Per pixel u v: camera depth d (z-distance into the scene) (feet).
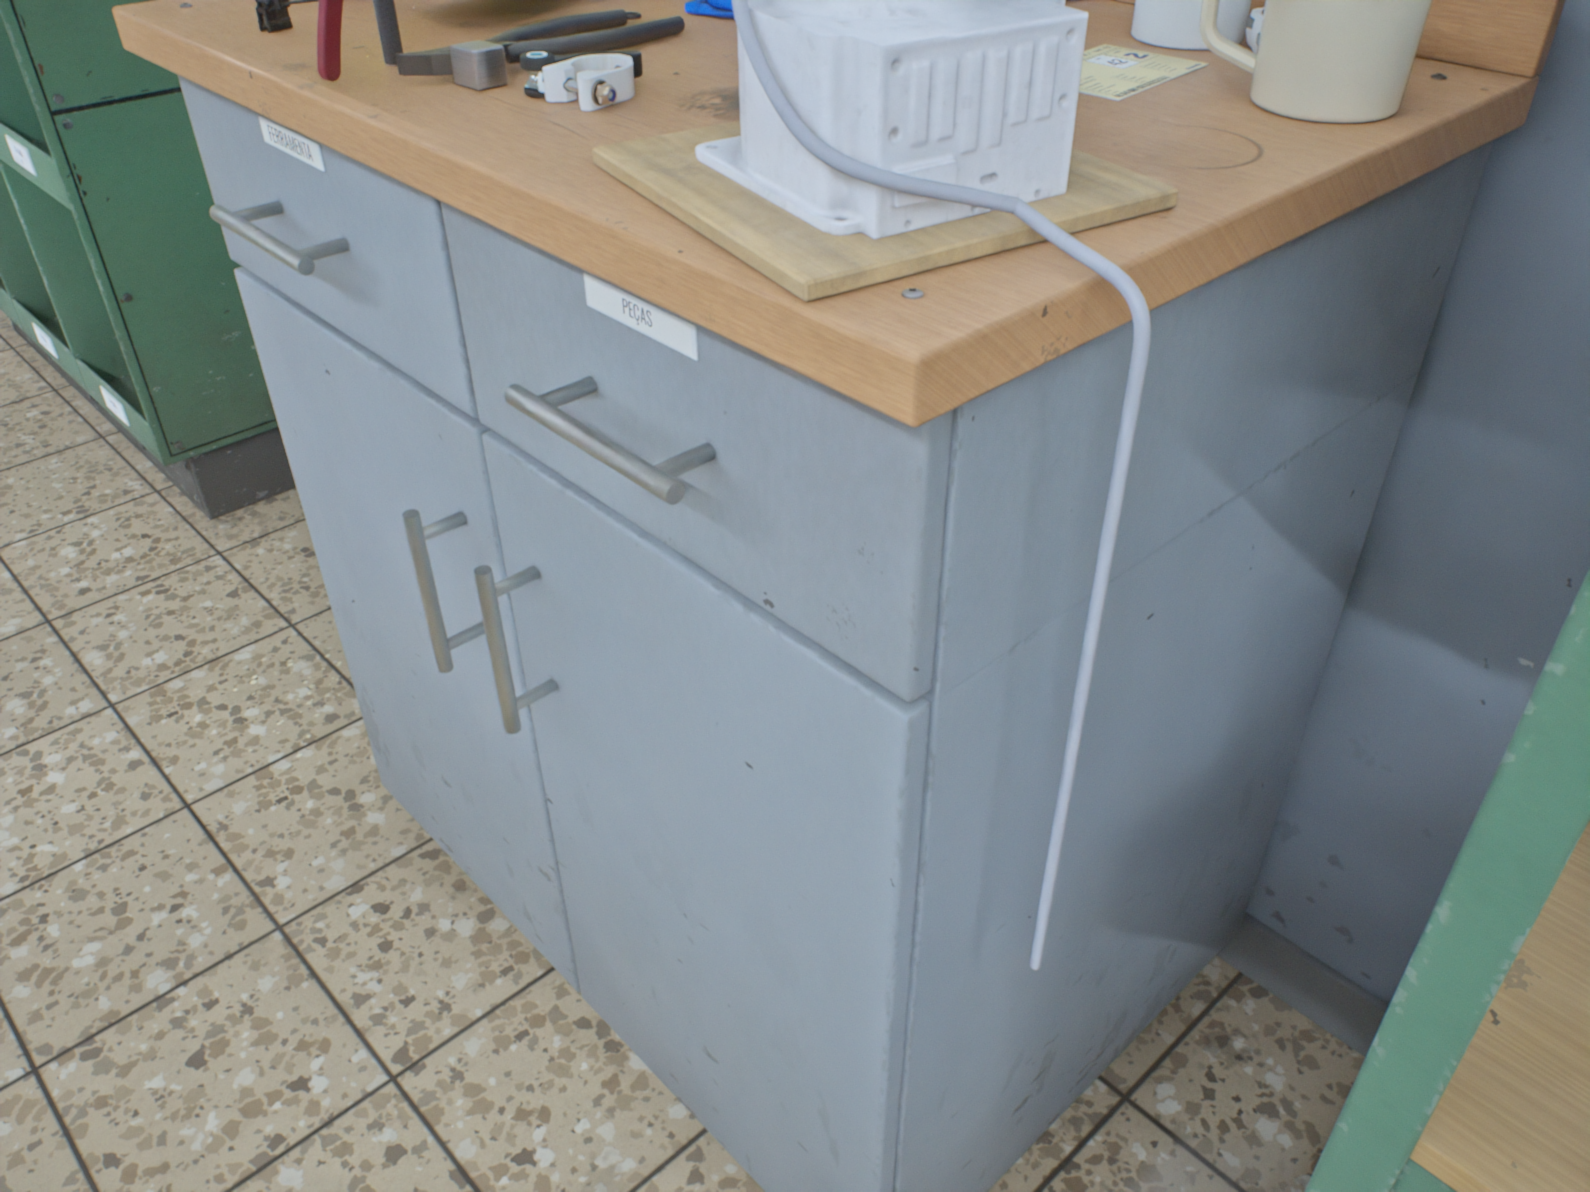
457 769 3.838
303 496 3.831
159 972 4.334
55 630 5.870
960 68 1.634
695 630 2.352
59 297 6.610
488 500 2.812
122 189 5.602
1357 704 3.549
